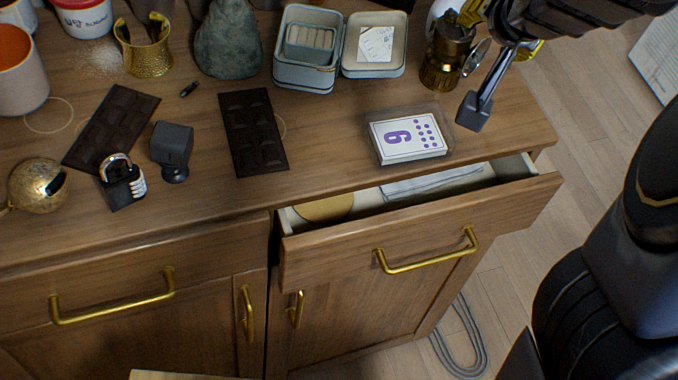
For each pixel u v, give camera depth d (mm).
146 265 740
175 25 871
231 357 1134
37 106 759
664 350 141
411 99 856
